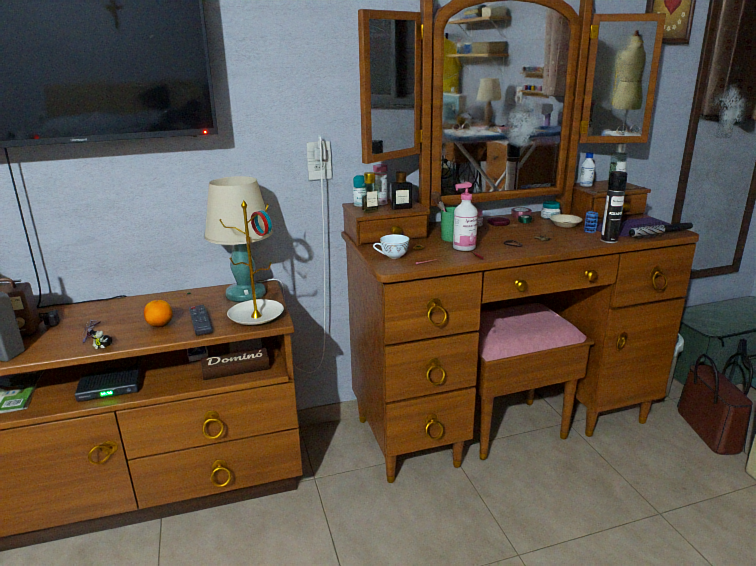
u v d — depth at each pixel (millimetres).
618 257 1743
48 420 1465
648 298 1842
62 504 1562
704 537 1621
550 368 1870
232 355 1660
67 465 1524
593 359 1941
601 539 1627
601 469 1901
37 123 1452
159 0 1433
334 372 2119
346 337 2080
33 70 1407
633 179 2199
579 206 2022
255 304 1599
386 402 1703
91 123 1489
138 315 1644
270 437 1681
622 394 1972
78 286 1736
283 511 1753
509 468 1917
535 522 1693
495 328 1894
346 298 2022
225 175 1745
